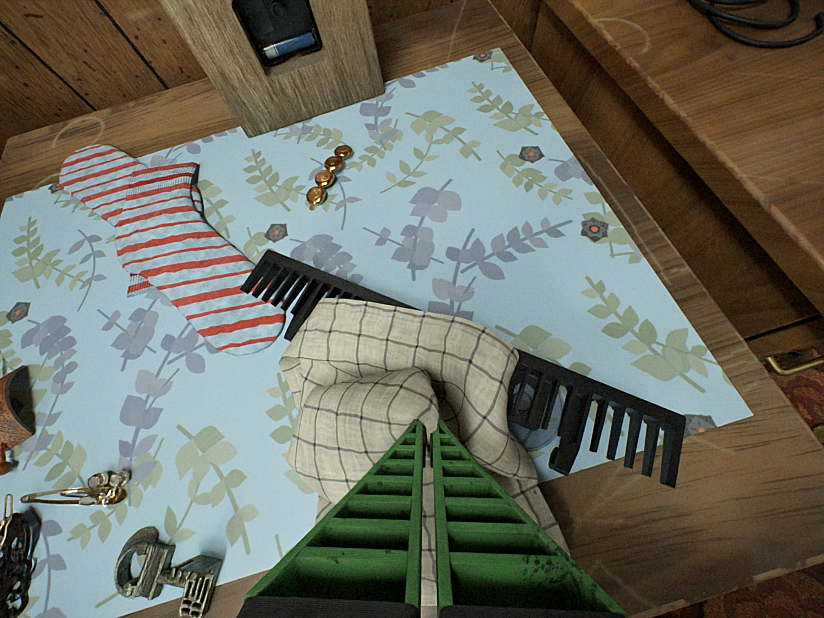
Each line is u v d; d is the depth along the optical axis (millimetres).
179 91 415
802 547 181
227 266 290
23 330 297
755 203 260
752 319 302
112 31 382
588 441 212
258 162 347
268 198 326
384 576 74
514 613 62
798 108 284
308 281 248
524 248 271
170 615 201
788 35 319
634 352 230
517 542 81
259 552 208
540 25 468
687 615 712
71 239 334
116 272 311
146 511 225
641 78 324
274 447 232
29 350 288
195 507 223
